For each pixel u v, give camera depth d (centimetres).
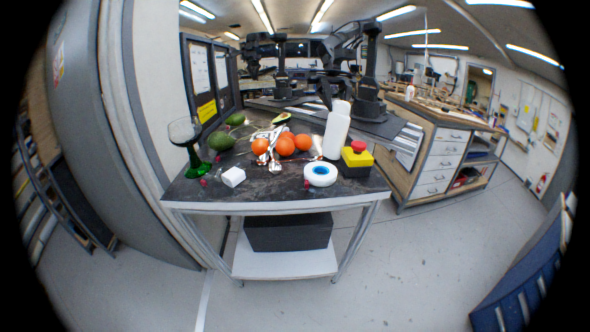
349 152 40.7
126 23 17.5
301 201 34.7
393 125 62.4
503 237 58.5
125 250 75.5
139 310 41.4
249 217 67.4
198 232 45.1
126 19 16.6
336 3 195.1
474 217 93.6
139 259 74.1
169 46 43.1
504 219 73.3
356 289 72.5
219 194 36.0
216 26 277.3
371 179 39.6
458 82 279.7
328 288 75.3
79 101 18.8
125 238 69.5
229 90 129.4
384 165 137.1
